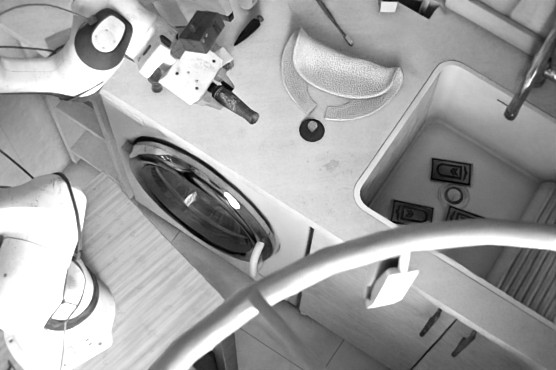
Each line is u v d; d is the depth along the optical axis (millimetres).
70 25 1781
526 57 1790
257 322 2450
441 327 1792
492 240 290
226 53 1721
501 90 1754
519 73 1772
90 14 1350
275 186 1644
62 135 2460
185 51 1445
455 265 1592
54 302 1219
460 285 1575
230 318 273
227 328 272
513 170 1929
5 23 1779
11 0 1805
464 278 1581
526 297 1719
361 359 2416
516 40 1779
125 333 1539
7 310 1163
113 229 1621
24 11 1793
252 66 1752
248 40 1778
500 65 1778
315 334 2441
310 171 1660
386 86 1727
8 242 1206
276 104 1718
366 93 1725
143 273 1587
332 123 1705
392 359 2217
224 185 1911
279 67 1754
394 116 1716
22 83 1360
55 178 1250
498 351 1706
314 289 2117
